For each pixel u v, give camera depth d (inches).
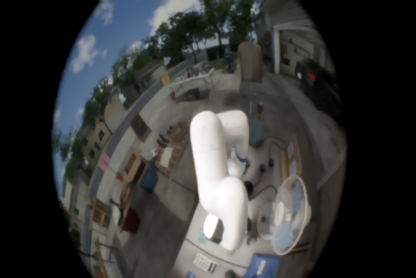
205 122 6.47
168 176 67.97
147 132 124.80
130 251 34.67
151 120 144.61
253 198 18.78
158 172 73.58
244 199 5.54
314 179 19.90
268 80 102.68
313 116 37.74
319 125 28.31
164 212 52.15
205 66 96.65
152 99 242.60
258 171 21.88
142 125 106.69
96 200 45.42
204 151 6.60
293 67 78.53
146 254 34.73
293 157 14.17
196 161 7.29
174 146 84.25
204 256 14.33
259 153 24.52
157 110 160.43
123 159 114.67
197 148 6.91
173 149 78.83
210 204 6.50
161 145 88.09
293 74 87.88
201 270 12.47
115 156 141.78
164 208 53.84
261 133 22.34
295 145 13.57
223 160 6.78
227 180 6.52
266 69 132.67
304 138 38.06
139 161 50.58
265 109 71.85
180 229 43.60
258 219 14.76
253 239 13.26
